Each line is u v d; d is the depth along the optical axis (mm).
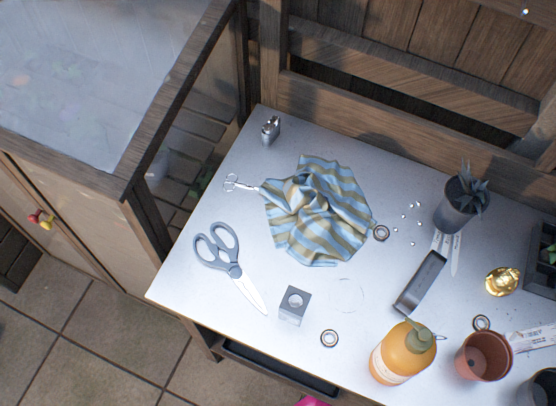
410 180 1027
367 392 826
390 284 919
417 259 944
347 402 1349
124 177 744
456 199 842
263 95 1081
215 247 932
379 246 955
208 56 857
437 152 993
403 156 1053
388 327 881
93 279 1723
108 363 1655
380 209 993
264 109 1105
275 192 990
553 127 878
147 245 966
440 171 1040
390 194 1010
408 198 1007
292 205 950
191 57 801
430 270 866
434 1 824
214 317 882
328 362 849
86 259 1428
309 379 1373
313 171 1017
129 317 1733
